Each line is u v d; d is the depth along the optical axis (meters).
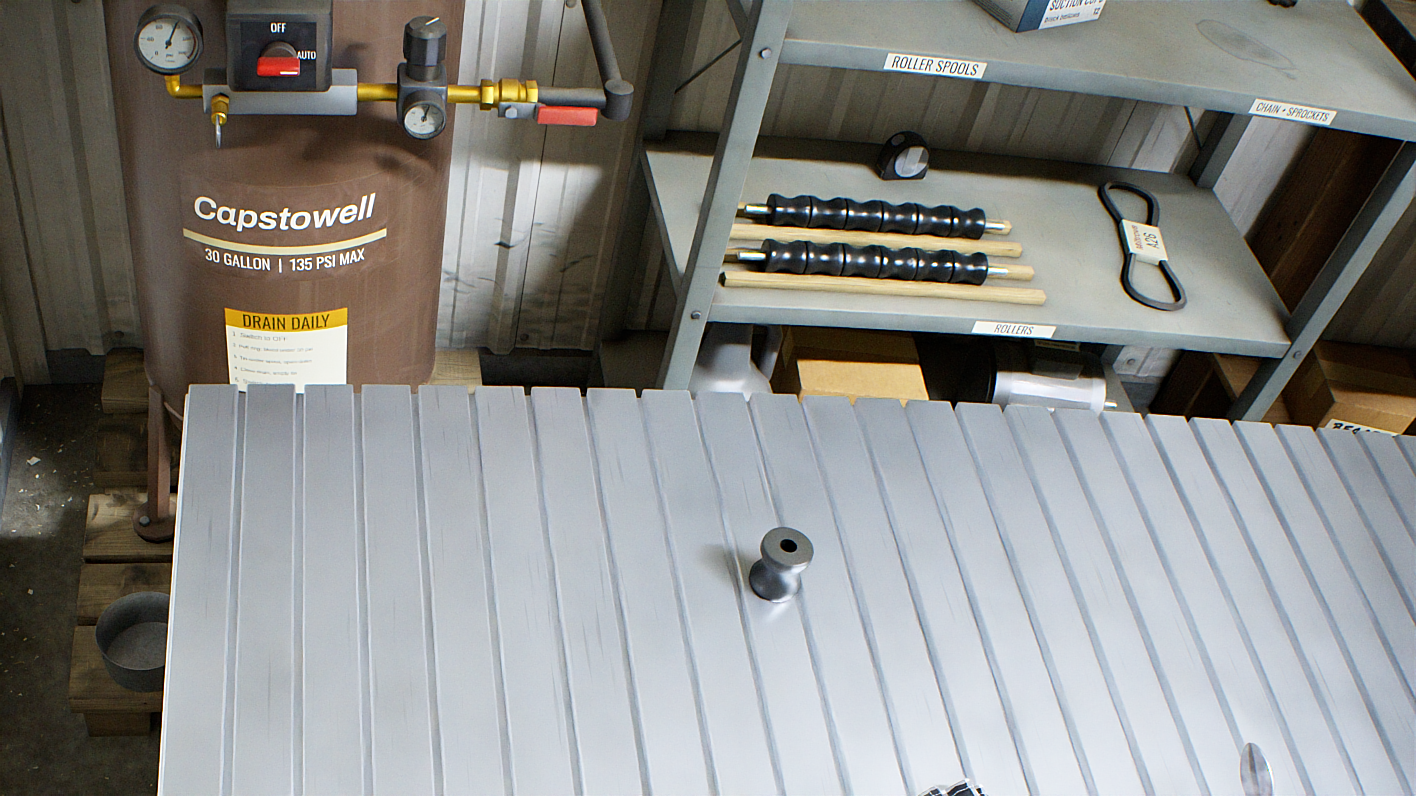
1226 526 1.319
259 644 1.158
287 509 1.237
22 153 1.949
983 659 1.204
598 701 1.151
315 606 1.182
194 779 1.086
